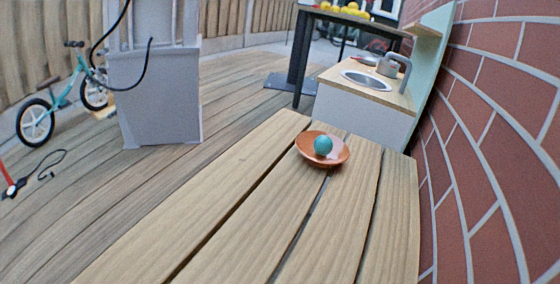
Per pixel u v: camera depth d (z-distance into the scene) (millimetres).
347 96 564
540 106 99
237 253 218
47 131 825
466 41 318
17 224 399
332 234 256
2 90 590
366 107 553
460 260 165
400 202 315
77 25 1026
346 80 597
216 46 2708
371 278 207
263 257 219
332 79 578
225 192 289
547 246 55
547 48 81
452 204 241
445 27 373
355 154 410
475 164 214
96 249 514
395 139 551
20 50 648
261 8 3211
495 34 196
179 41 844
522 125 128
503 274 91
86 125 1049
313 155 379
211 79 1881
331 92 580
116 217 643
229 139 1165
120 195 727
